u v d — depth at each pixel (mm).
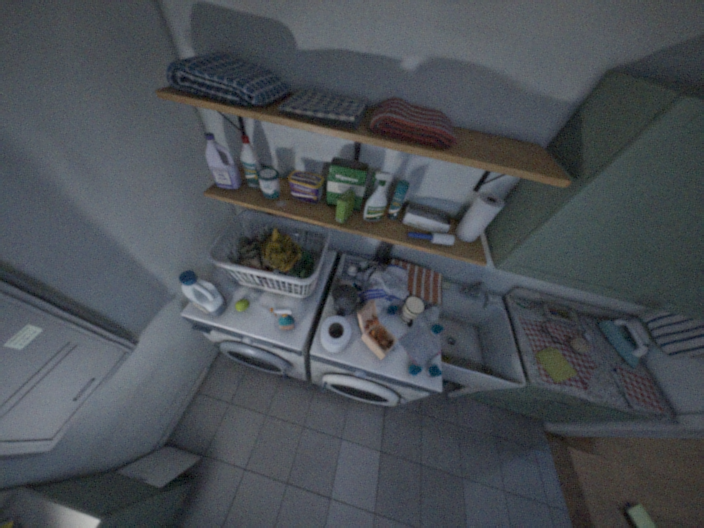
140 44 818
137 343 1028
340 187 1078
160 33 872
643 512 1544
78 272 807
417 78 827
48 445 752
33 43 587
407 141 750
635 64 679
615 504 1570
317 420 1688
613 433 1431
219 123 1150
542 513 1500
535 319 1465
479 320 1702
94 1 677
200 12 834
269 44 856
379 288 1259
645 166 610
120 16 744
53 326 685
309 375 1880
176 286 1274
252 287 1297
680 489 1665
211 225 1431
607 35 651
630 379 1257
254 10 794
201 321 1164
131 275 1001
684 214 674
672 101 517
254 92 748
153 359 1243
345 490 1466
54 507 757
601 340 1418
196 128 1140
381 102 861
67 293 791
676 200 652
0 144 577
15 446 669
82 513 757
